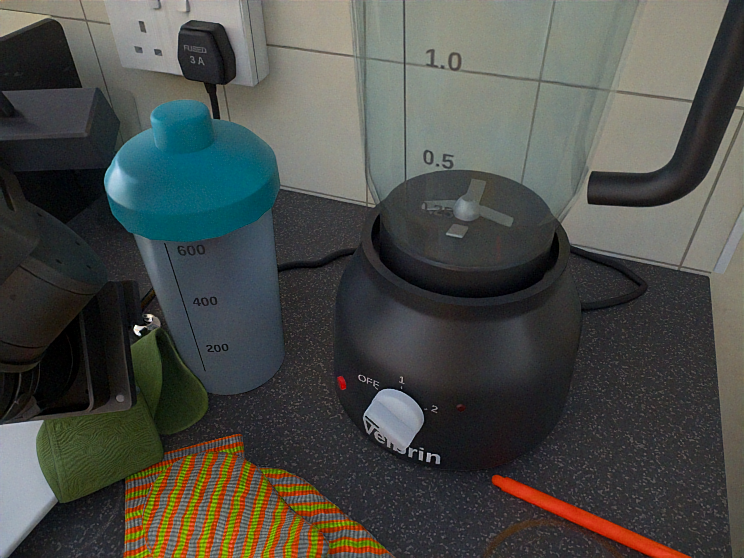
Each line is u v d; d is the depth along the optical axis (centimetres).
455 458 36.9
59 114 27.7
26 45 51.8
